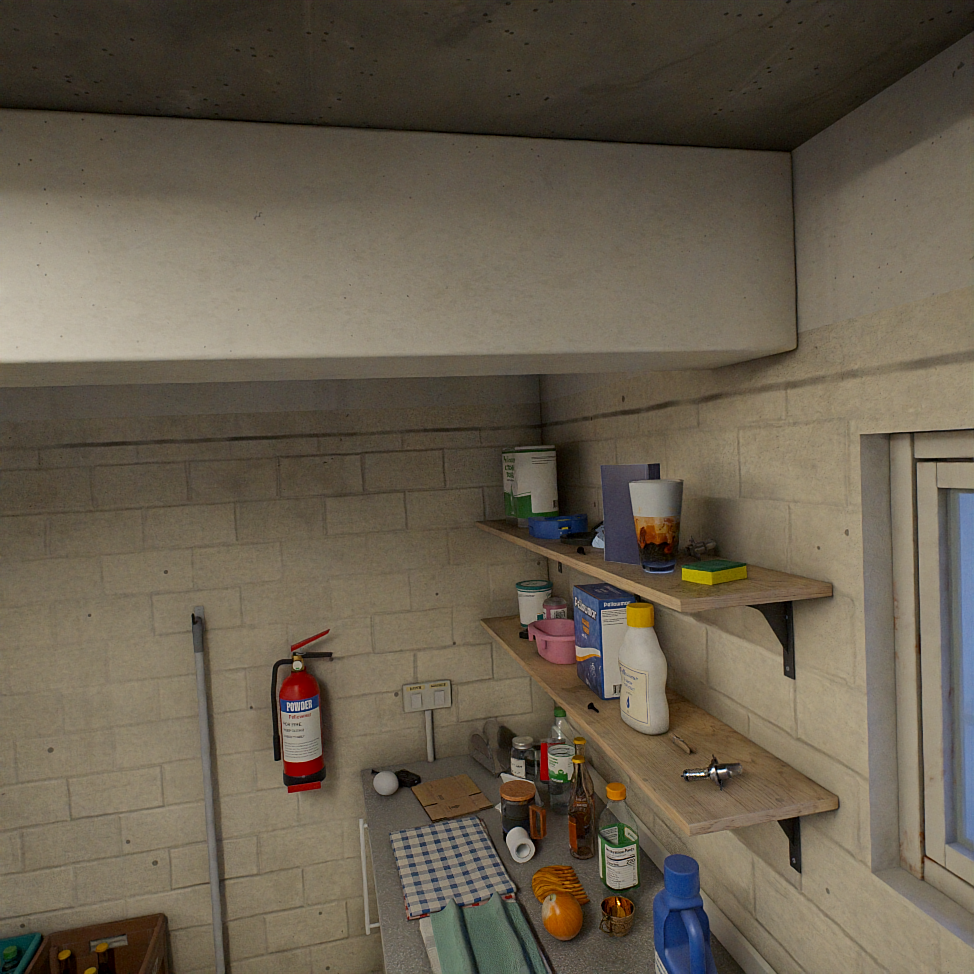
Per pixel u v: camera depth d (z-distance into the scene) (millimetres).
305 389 2034
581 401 1862
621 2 649
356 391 2068
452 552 2149
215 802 2012
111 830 1951
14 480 1869
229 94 774
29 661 1891
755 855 1197
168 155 812
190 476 1970
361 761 2105
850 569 940
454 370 1055
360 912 2118
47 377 909
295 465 2034
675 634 1429
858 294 898
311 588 2055
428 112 838
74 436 1899
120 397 1922
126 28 650
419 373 1071
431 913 1379
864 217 881
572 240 928
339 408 2058
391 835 1700
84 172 792
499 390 2167
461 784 1957
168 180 813
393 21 660
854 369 912
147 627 1956
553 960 1275
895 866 944
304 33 671
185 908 2002
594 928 1354
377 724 2112
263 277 840
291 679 1945
